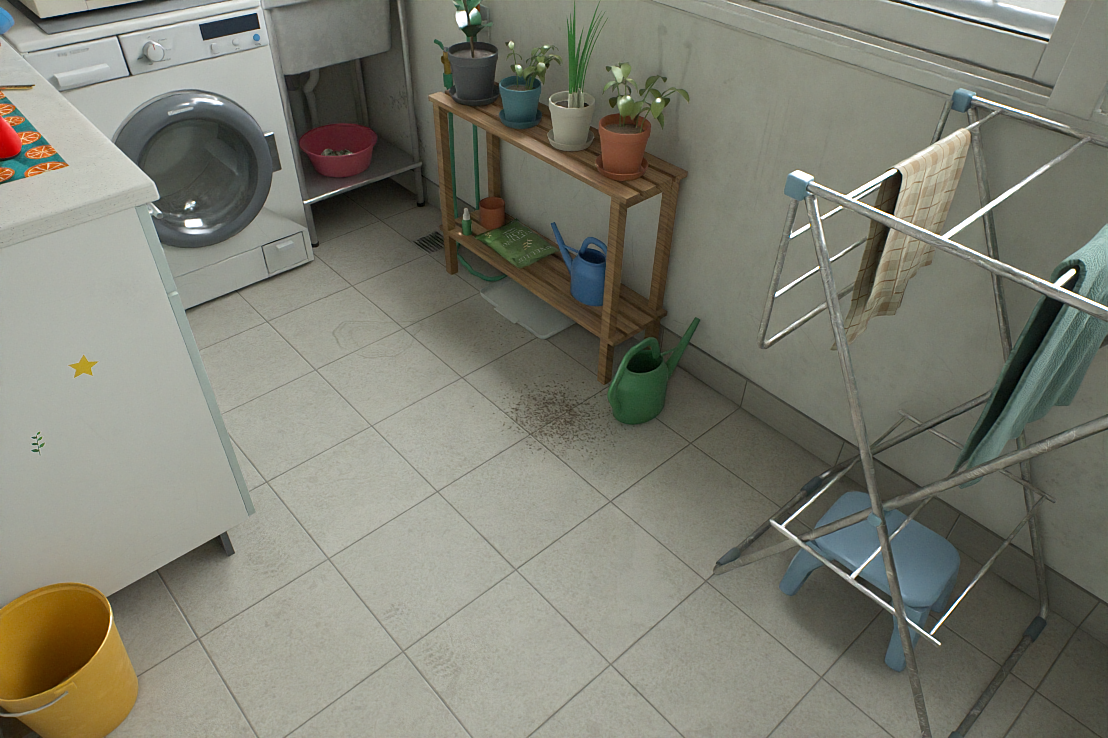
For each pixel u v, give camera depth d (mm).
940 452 1752
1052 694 1556
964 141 1237
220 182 2567
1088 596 1620
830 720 1507
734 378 2138
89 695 1360
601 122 1872
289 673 1557
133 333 1323
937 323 1622
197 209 2525
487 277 2600
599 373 2216
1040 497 1615
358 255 2711
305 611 1662
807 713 1517
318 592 1697
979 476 1112
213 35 2075
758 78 1691
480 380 2231
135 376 1365
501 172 2564
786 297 1892
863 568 1414
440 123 2285
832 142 1625
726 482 1960
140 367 1363
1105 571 1578
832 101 1586
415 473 1961
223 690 1527
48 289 1194
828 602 1705
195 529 1632
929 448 1769
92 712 1389
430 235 2829
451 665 1576
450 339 2370
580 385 2224
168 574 1724
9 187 1193
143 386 1385
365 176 2770
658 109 1767
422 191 2944
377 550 1783
